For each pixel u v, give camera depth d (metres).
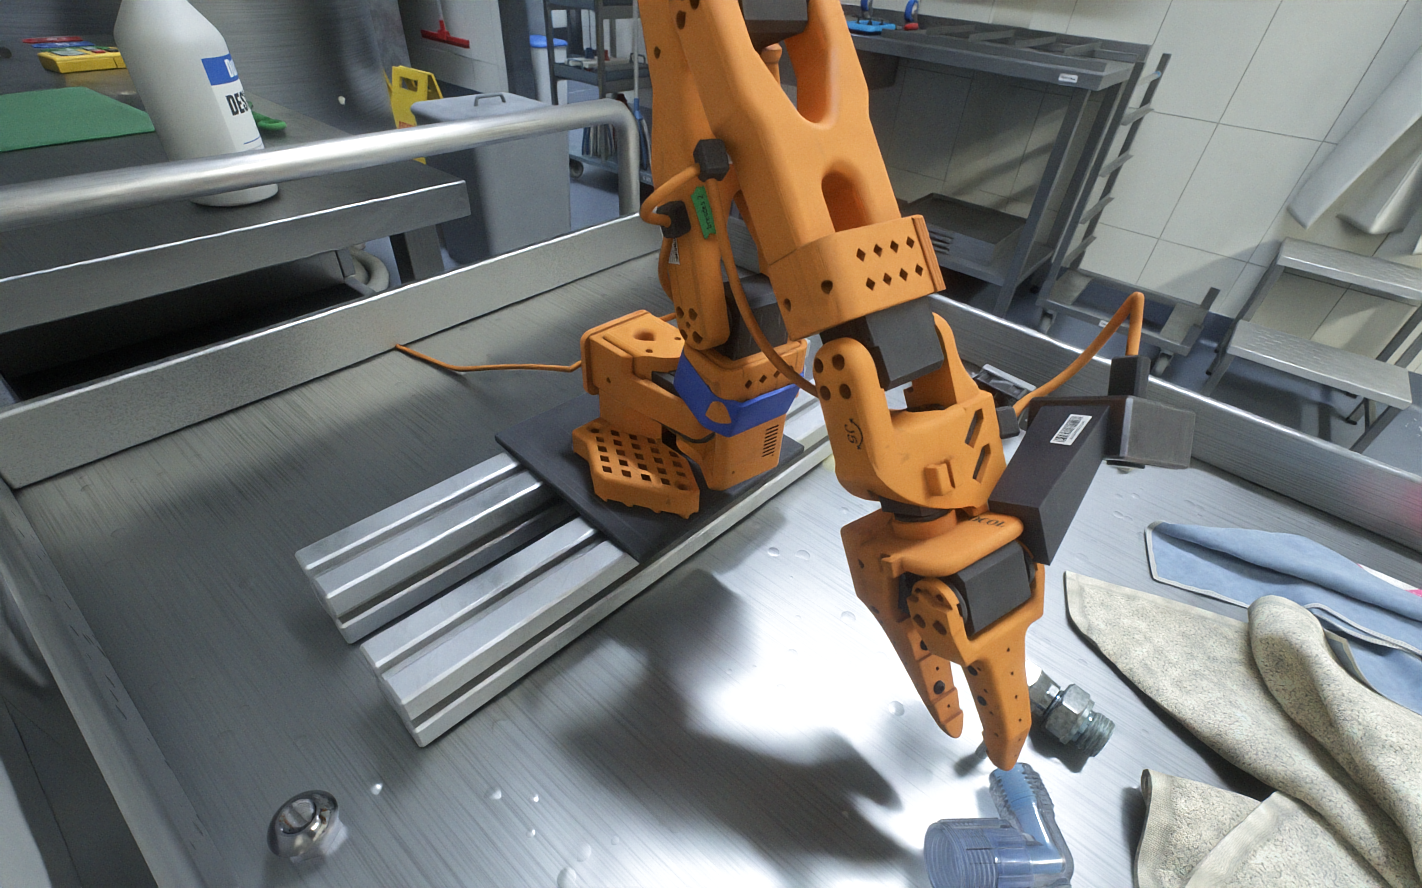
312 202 0.626
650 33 0.235
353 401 0.480
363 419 0.465
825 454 0.464
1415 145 1.854
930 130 2.722
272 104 0.914
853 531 0.259
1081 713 0.302
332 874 0.251
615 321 0.368
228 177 0.442
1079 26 2.245
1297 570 0.398
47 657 0.258
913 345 0.220
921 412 0.231
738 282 0.234
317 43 1.624
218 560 0.360
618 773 0.289
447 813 0.271
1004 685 0.225
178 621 0.329
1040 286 2.727
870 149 0.226
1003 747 0.234
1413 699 0.343
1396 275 1.901
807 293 0.213
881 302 0.210
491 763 0.288
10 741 0.336
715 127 0.216
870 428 0.212
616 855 0.264
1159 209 2.342
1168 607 0.386
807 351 0.527
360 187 0.668
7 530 0.304
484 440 0.458
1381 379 1.844
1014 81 2.445
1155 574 0.409
